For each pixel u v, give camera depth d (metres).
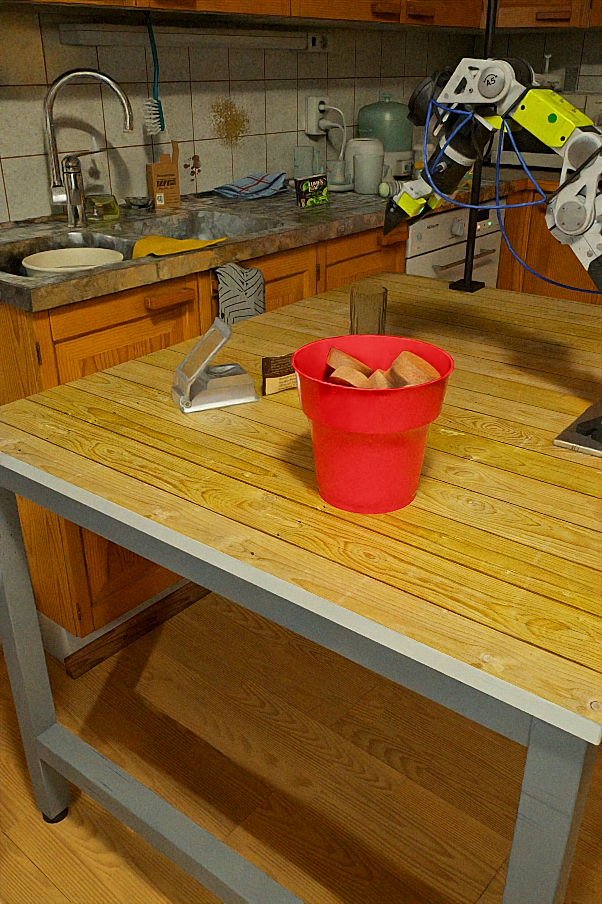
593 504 0.910
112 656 1.854
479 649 0.685
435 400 0.836
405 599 0.749
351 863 1.371
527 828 0.706
